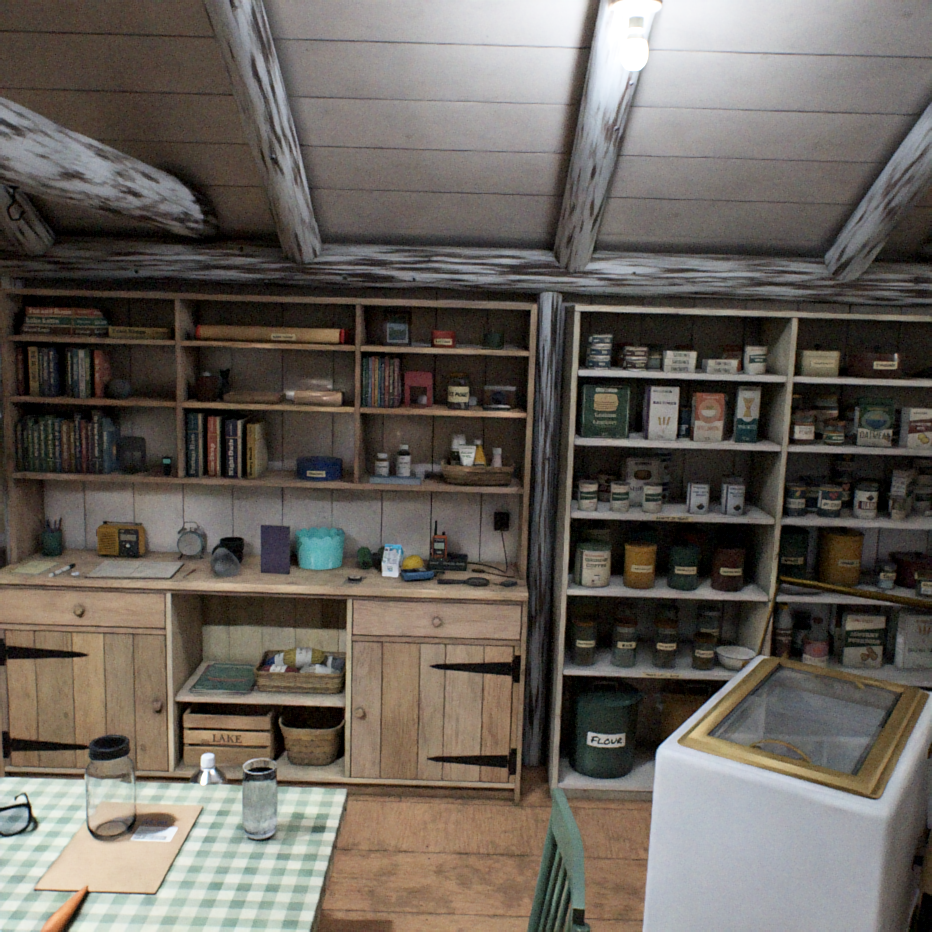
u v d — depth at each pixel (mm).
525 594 3337
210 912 1601
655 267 3437
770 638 3419
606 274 3436
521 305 3352
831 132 2877
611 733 3526
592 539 3519
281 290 3597
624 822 3375
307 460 3530
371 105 2827
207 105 2850
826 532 3568
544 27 2512
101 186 2401
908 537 3718
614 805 3491
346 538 3743
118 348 3638
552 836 1800
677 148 2972
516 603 3363
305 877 1708
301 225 3225
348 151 3040
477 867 3071
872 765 2100
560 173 3114
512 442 3677
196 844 1803
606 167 2855
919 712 2435
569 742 3651
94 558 3622
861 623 3543
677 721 3552
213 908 1612
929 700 2522
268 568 3491
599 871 3070
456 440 3543
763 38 2525
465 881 2993
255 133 2753
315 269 3453
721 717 2331
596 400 3347
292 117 2890
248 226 3479
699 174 3096
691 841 2184
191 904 1621
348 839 3211
